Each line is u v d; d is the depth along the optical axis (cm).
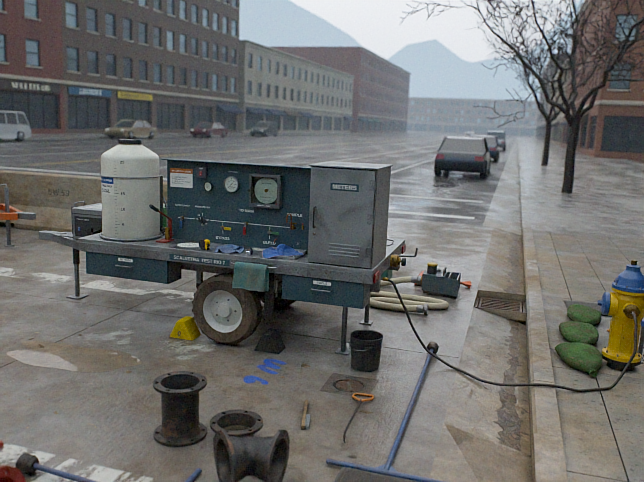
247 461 280.3
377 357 432.0
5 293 581.7
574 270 778.4
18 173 920.3
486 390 420.2
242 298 458.3
